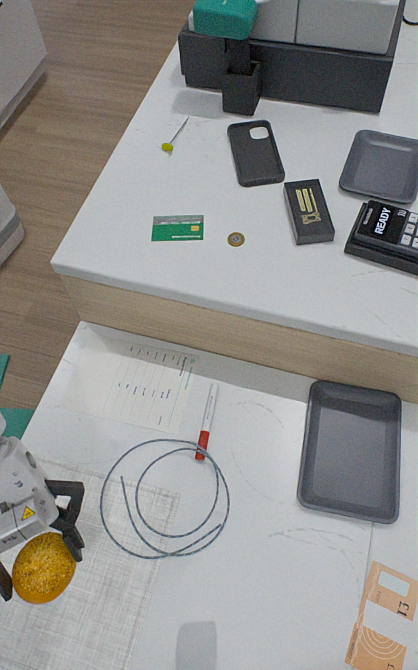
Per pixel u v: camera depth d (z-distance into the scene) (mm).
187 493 772
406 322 721
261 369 872
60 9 2926
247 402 842
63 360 899
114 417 839
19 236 2005
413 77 1003
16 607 702
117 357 896
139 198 869
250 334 805
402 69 1018
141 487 778
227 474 784
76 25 2831
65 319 1835
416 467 776
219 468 783
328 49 888
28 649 677
